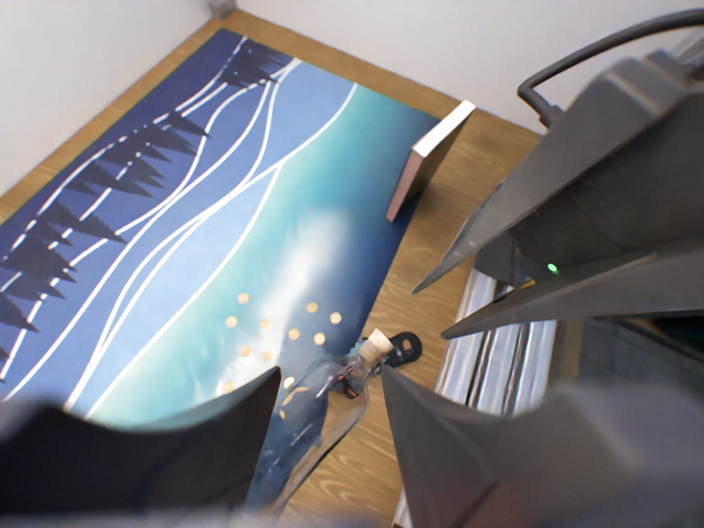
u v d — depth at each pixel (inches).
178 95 23.21
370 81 26.15
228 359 16.38
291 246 19.34
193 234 18.95
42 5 16.57
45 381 15.08
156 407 15.17
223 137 22.11
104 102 21.87
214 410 2.72
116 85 22.12
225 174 20.90
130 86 23.09
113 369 15.61
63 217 18.47
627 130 2.64
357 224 20.49
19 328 15.87
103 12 19.37
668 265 2.87
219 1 26.06
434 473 2.76
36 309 16.32
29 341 15.69
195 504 2.23
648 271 3.03
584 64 19.79
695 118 2.50
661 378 51.81
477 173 23.41
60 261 17.44
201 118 22.58
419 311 18.61
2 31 15.60
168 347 16.29
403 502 14.26
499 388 15.86
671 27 3.72
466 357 16.48
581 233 4.41
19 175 19.02
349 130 23.68
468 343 16.88
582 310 3.68
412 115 25.05
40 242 17.73
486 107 25.93
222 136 22.14
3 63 16.15
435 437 2.74
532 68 21.45
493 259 18.57
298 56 26.41
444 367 16.89
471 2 19.49
